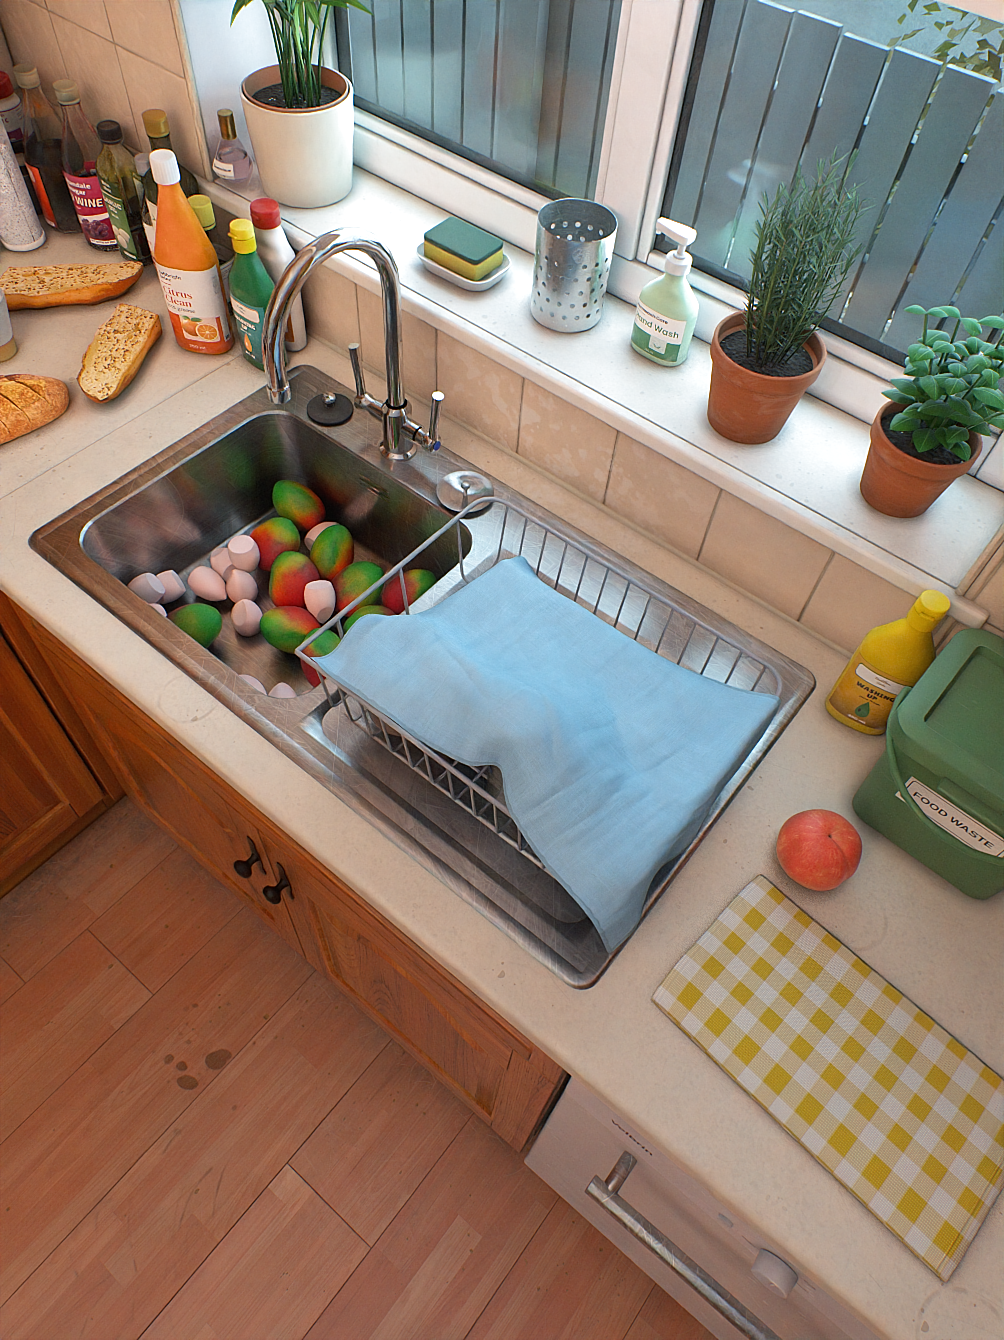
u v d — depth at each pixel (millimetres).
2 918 1811
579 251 1120
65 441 1289
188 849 1715
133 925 1819
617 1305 1512
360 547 1435
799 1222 798
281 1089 1666
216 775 1182
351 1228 1551
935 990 921
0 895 1824
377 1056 1708
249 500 1422
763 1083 855
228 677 1080
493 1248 1547
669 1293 1424
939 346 890
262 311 1307
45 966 1764
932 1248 788
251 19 1290
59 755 1630
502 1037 1057
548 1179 1473
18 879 1841
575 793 868
